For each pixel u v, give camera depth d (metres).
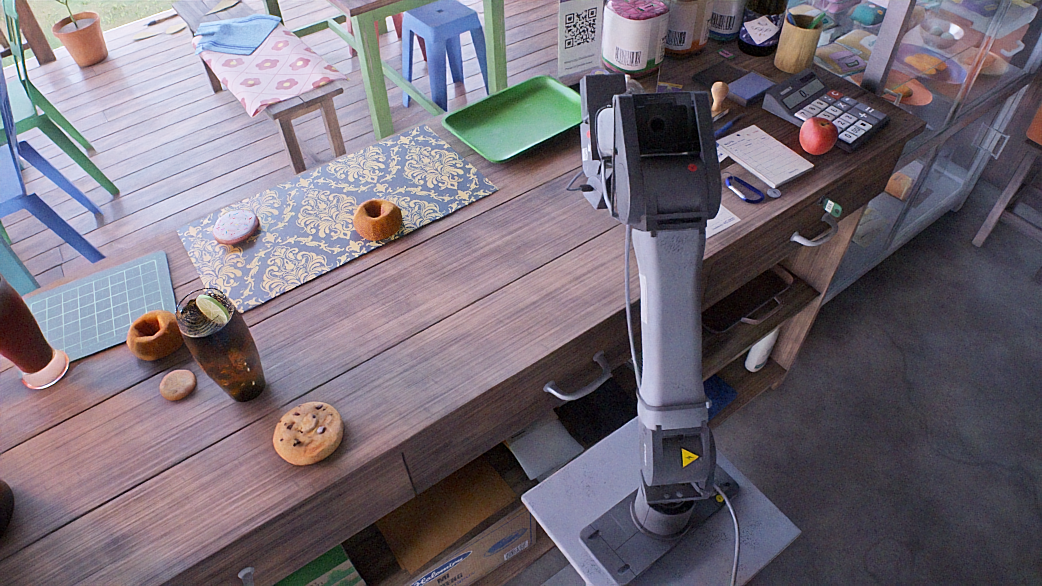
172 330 0.917
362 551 1.246
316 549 0.883
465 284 0.996
